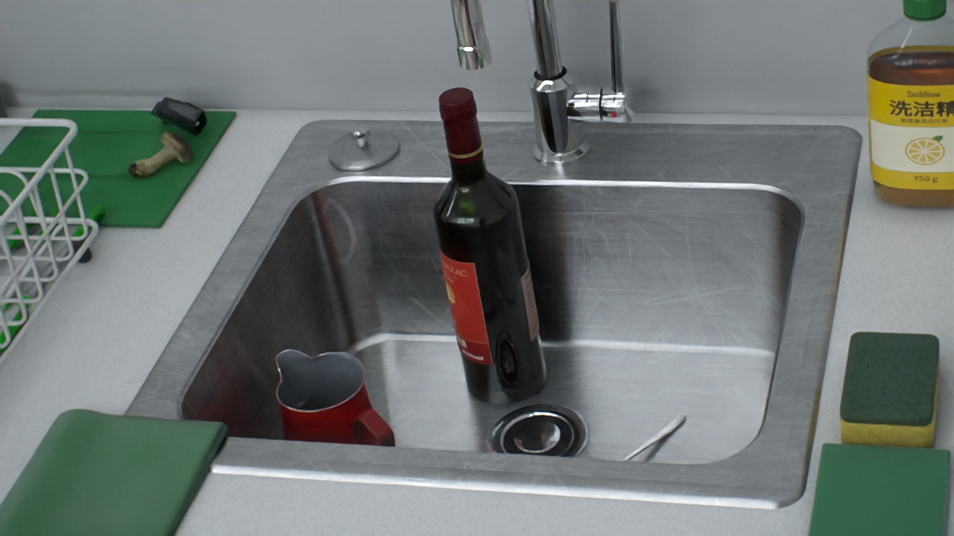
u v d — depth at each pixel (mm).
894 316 1440
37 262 1659
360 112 1807
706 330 1697
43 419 1470
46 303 1564
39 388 1504
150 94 1861
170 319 1560
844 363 1401
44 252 1672
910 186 1539
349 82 1798
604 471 1332
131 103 1873
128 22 1818
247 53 1806
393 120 1780
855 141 1645
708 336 1700
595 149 1692
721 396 1649
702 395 1654
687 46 1690
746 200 1619
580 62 1725
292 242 1677
